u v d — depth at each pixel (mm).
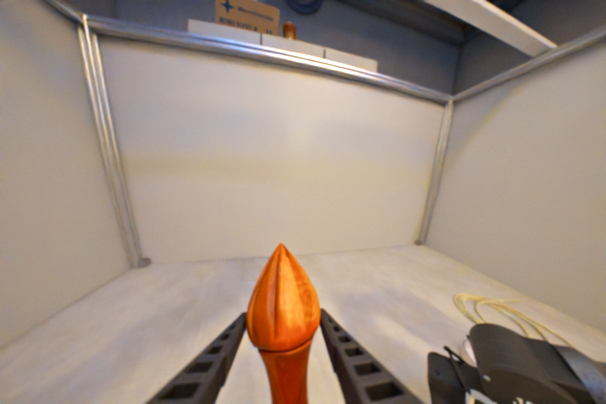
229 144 518
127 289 410
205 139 497
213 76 461
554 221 398
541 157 420
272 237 633
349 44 1004
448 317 369
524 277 452
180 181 508
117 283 429
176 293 412
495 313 379
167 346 278
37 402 189
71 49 339
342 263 623
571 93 366
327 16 935
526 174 451
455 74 1230
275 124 538
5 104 252
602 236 328
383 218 744
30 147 284
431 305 408
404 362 272
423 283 502
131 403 200
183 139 482
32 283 286
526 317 360
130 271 487
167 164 487
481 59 1048
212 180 532
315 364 267
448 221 696
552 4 729
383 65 1086
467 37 1095
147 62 414
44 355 242
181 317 342
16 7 256
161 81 432
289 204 618
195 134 487
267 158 559
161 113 451
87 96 377
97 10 644
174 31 391
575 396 85
